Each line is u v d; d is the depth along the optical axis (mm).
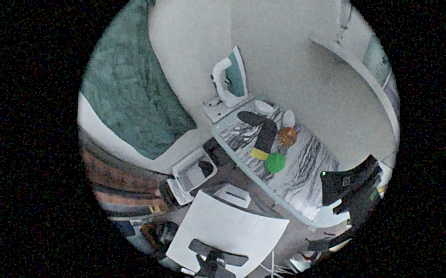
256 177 259
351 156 199
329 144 314
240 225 158
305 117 384
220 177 960
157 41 191
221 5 218
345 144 228
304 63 253
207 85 575
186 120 505
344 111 199
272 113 409
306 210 164
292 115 370
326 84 223
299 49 231
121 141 247
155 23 118
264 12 198
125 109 192
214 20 281
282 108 434
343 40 74
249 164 282
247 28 313
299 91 343
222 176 969
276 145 321
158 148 447
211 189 303
